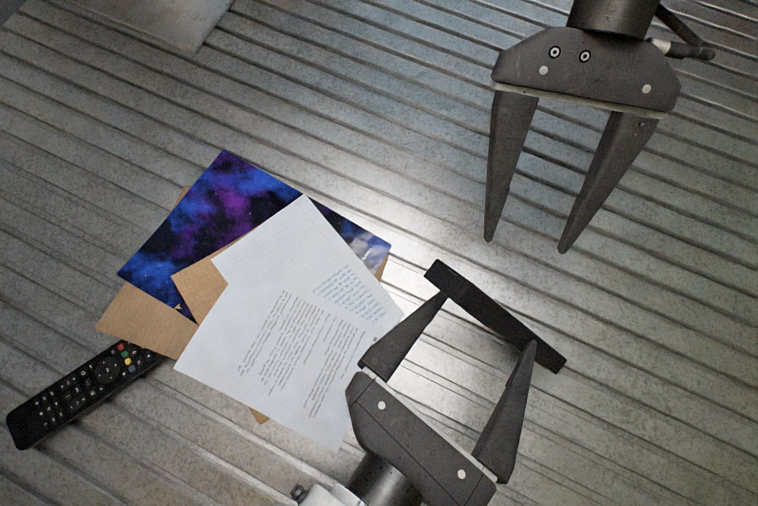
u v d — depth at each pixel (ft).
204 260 1.680
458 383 1.568
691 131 1.909
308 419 1.516
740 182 1.832
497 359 1.595
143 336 1.520
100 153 1.937
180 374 1.585
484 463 1.005
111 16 2.110
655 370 1.578
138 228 1.817
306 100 1.977
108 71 2.040
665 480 1.461
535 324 1.674
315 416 1.519
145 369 1.530
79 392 1.494
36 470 1.484
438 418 1.566
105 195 1.826
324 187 1.831
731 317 1.678
